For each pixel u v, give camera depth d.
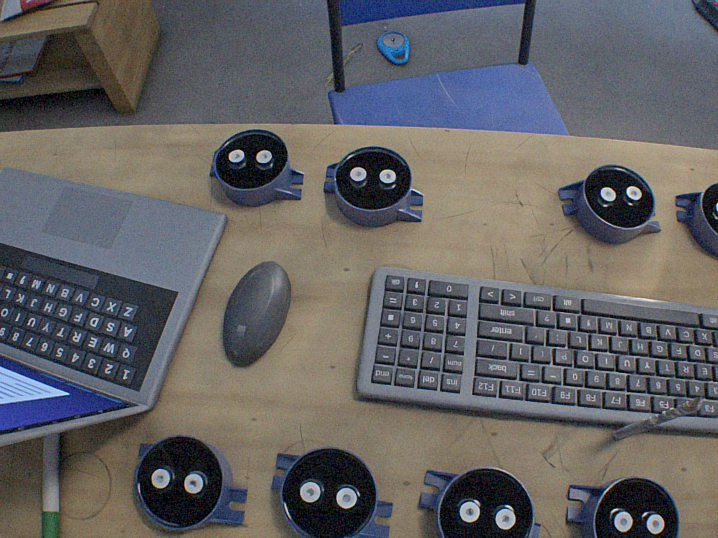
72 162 0.650
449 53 1.700
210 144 0.655
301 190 0.621
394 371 0.522
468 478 0.470
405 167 0.600
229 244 0.599
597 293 0.558
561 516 0.483
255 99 1.631
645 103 1.622
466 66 1.677
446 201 0.618
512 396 0.504
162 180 0.635
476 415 0.523
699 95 1.643
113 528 0.480
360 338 0.555
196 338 0.556
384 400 0.530
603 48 1.719
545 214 0.610
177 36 1.760
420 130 0.658
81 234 0.589
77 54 1.586
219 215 0.596
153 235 0.587
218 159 0.608
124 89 1.535
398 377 0.513
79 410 0.422
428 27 1.751
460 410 0.525
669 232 0.600
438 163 0.639
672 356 0.519
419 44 1.718
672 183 0.628
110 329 0.542
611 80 1.659
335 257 0.591
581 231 0.601
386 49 1.678
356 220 0.600
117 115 1.623
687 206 0.609
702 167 0.638
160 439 0.515
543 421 0.519
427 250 0.593
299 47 1.719
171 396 0.532
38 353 0.533
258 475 0.502
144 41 1.646
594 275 0.580
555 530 0.478
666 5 1.828
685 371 0.512
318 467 0.475
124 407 0.477
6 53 1.579
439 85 1.050
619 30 1.759
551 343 0.527
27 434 0.332
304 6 1.803
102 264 0.574
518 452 0.508
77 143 0.662
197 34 1.759
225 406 0.528
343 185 0.592
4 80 1.543
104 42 1.383
